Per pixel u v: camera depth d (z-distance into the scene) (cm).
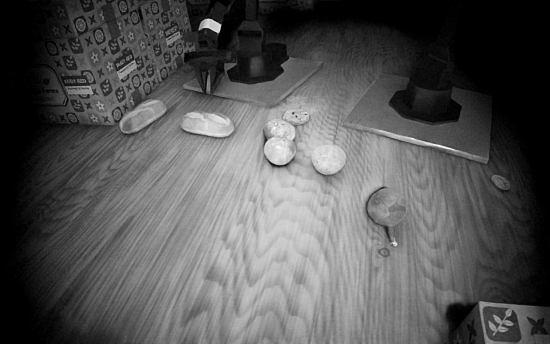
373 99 95.1
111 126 95.8
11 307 49.3
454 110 86.5
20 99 96.6
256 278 52.9
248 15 103.5
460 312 45.6
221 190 70.2
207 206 66.6
